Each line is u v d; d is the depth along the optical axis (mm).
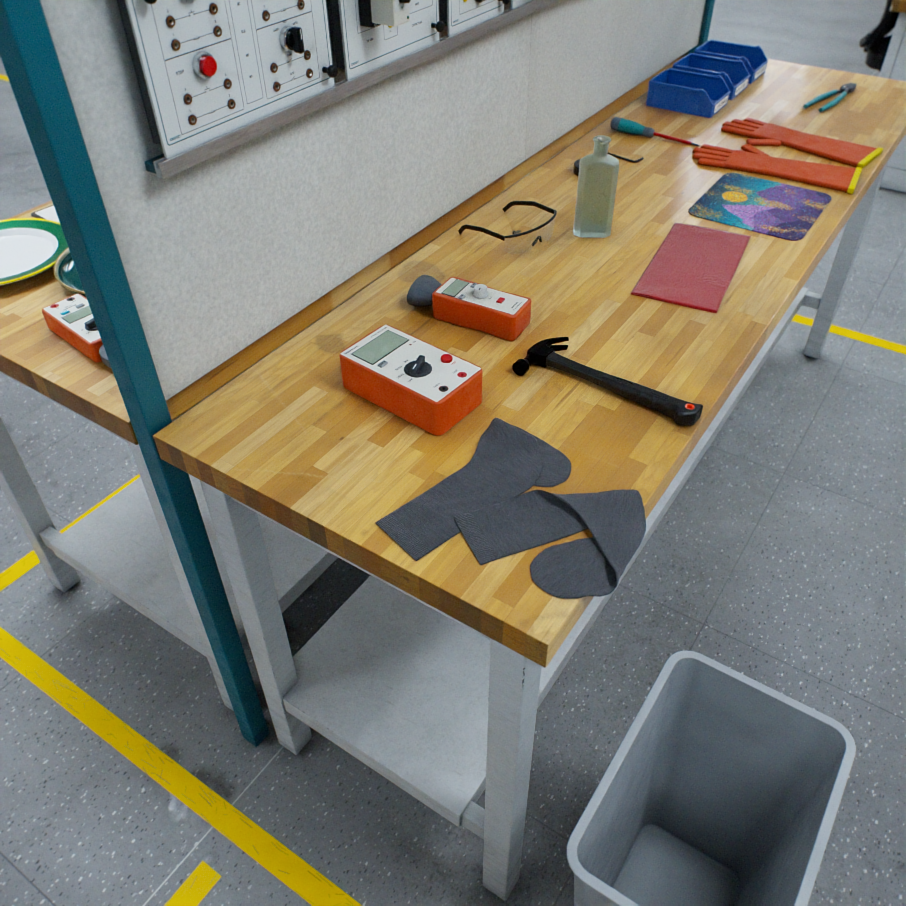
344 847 1537
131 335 1033
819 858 1035
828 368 2658
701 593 1976
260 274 1208
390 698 1526
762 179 1716
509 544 958
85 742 1703
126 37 883
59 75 835
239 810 1592
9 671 1834
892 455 2340
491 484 1033
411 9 1225
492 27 1413
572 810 1584
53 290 1411
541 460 1064
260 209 1159
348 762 1663
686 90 1985
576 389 1184
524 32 1572
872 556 2057
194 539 1281
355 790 1619
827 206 1622
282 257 1234
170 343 1110
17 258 1485
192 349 1148
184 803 1603
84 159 892
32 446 2412
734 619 1918
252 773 1648
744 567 2035
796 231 1539
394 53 1229
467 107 1502
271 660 1446
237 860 1521
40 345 1285
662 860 1510
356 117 1258
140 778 1643
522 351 1257
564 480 1039
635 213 1608
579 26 1746
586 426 1121
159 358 1104
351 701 1522
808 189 1677
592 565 929
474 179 1616
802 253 1479
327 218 1288
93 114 897
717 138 1895
